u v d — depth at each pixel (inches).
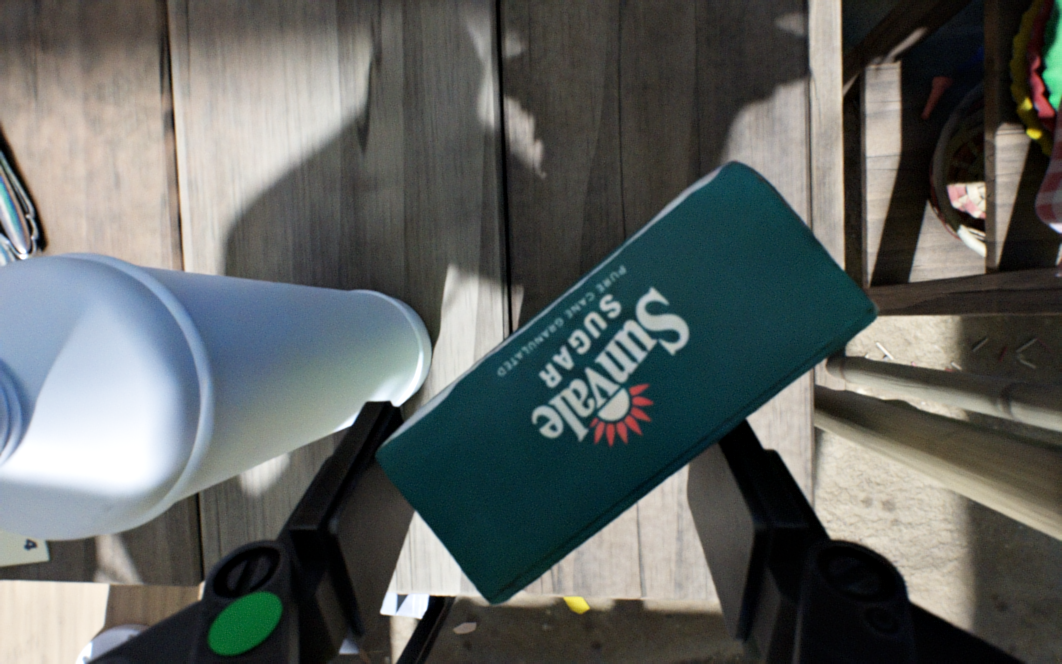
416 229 10.87
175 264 11.66
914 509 38.47
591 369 3.62
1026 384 12.97
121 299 4.11
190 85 11.38
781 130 9.87
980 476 7.18
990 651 2.54
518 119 10.49
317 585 3.15
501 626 42.94
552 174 10.46
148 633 2.93
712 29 9.95
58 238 11.96
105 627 19.11
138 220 11.68
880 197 32.79
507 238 11.10
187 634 2.91
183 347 4.32
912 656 2.34
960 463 7.59
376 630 44.38
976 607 38.22
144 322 4.12
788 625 2.92
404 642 44.10
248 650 2.57
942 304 26.24
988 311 23.24
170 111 11.58
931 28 28.42
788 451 10.11
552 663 42.52
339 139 10.99
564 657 42.37
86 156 11.78
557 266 10.52
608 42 10.20
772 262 3.48
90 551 12.21
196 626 2.71
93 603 19.13
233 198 11.36
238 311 5.27
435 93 10.69
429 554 11.14
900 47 30.36
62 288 4.02
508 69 10.48
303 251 11.21
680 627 41.05
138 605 18.89
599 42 10.23
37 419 3.75
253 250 11.35
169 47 11.61
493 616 42.99
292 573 3.06
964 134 31.71
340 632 3.43
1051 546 37.40
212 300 5.03
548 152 10.45
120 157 11.67
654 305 3.55
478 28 10.52
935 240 32.50
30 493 3.92
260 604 2.80
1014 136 22.44
